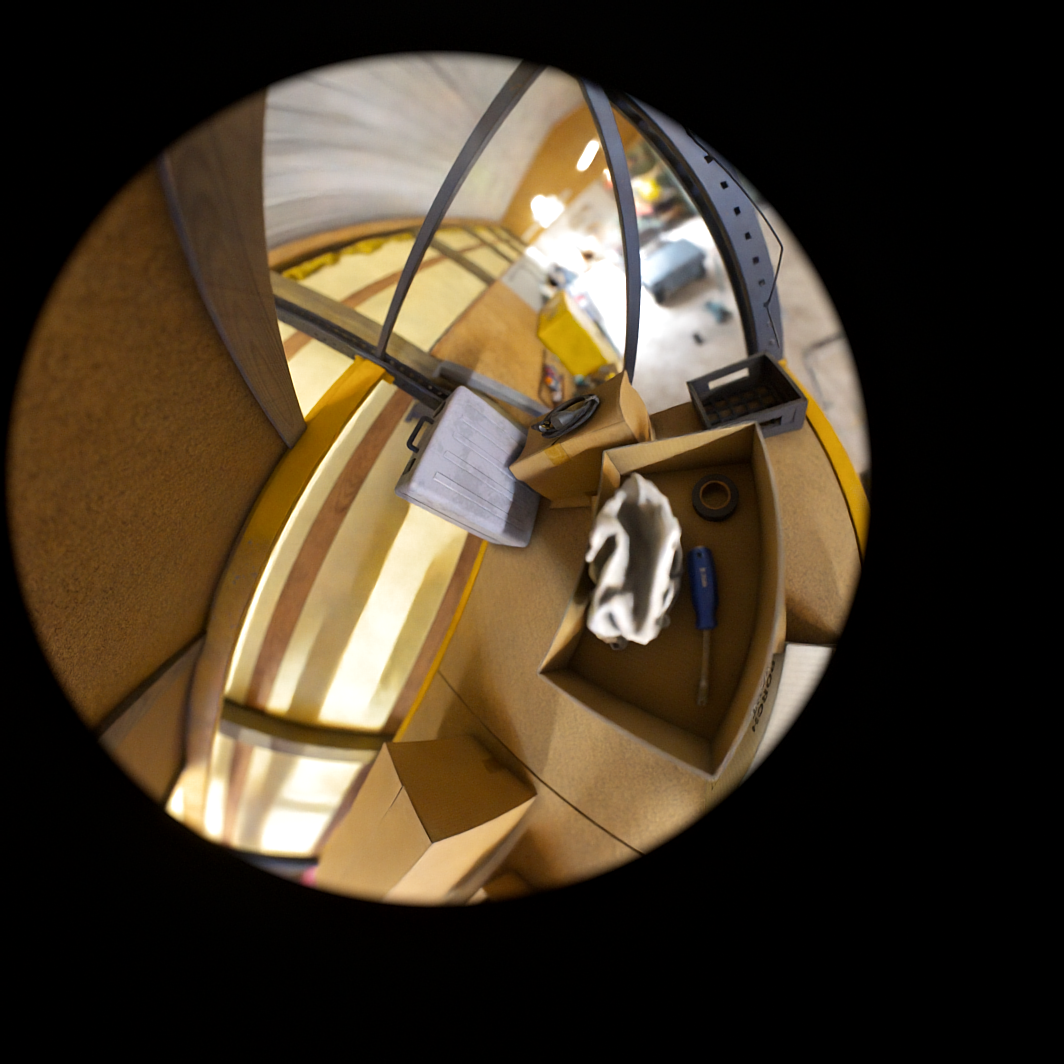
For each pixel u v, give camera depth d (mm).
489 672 460
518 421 1455
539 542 610
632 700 115
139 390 77
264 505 486
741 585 80
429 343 1409
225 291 103
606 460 291
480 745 290
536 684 337
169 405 123
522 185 2893
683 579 152
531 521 651
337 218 964
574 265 4791
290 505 523
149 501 129
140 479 109
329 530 900
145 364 72
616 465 302
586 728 184
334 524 916
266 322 190
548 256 5160
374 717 729
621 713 99
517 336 1779
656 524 166
